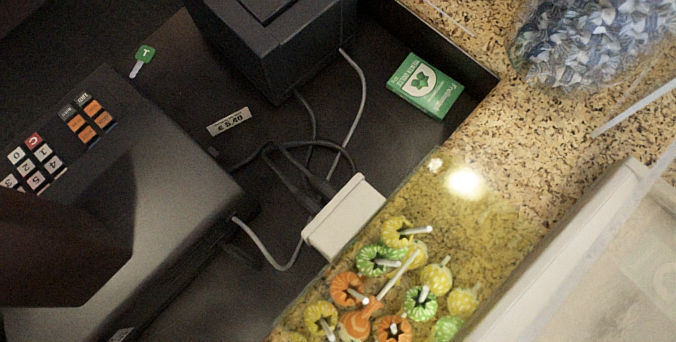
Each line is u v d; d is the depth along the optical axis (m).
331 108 0.602
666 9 0.350
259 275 0.546
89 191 0.435
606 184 0.433
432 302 0.369
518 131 0.485
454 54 0.570
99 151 0.450
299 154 0.585
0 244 0.282
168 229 0.442
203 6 0.506
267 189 0.573
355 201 0.487
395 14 0.597
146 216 0.441
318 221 0.479
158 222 0.442
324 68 0.617
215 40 0.590
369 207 0.485
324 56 0.582
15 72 1.574
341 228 0.480
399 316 0.374
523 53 0.492
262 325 0.530
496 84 0.554
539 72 0.483
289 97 0.606
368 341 0.431
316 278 0.544
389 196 0.570
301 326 0.436
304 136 0.592
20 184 0.521
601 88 0.486
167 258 0.440
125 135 0.452
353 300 0.354
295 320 0.440
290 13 0.493
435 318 0.436
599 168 0.474
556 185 0.469
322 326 0.354
